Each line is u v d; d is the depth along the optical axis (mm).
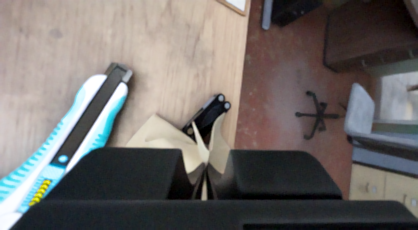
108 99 142
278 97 1431
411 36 1215
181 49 190
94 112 138
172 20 184
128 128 165
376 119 2561
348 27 1605
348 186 2244
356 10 1560
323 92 1822
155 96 177
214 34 212
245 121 1243
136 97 167
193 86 200
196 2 198
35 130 131
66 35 138
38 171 119
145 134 172
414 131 2172
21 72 126
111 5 154
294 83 1543
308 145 1700
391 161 1925
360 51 1492
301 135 1629
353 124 1191
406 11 1254
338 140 2047
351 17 1592
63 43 138
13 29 123
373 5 1445
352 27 1573
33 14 128
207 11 206
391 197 1903
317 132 1784
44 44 132
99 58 151
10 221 113
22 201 116
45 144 121
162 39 179
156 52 176
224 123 225
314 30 1690
